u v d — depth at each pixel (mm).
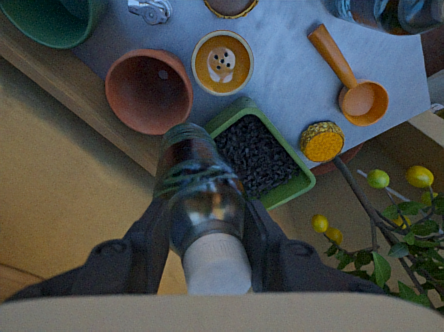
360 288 63
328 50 316
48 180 290
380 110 375
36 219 258
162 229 100
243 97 378
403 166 1086
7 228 232
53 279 65
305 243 80
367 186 1153
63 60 312
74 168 329
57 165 310
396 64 359
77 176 327
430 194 599
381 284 437
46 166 297
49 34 263
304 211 1293
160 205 105
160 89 374
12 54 257
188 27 321
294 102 398
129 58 264
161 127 326
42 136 312
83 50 337
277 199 445
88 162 354
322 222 707
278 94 388
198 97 389
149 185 446
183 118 308
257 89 382
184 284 396
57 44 256
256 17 315
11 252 226
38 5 266
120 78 298
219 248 97
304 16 315
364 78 373
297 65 358
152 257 82
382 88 346
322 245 1109
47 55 293
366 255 633
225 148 402
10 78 314
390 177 1109
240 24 320
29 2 256
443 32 1074
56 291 60
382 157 1201
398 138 949
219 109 404
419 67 363
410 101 400
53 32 268
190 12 310
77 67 329
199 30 324
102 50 338
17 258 228
